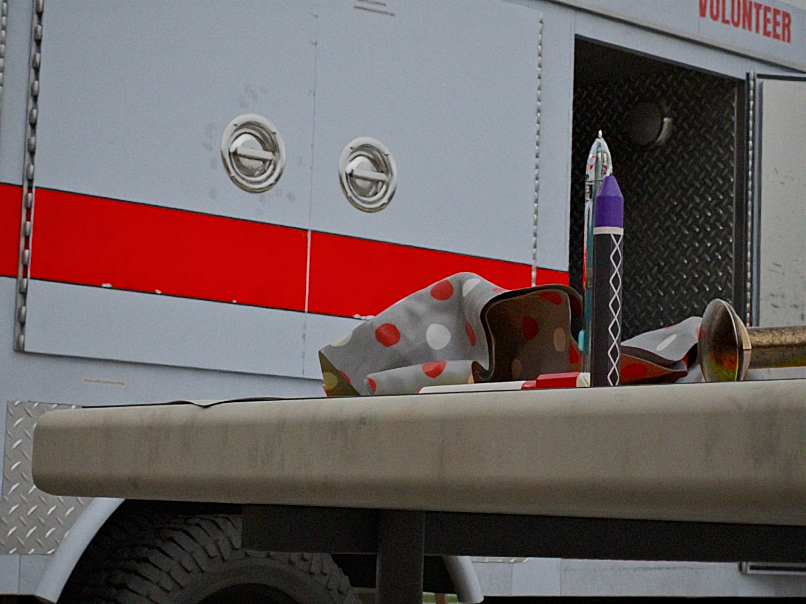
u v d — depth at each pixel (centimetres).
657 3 464.6
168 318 365.2
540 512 101.0
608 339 80.6
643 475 69.5
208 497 91.0
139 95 364.1
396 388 100.4
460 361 100.3
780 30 495.1
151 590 369.4
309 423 84.3
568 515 115.7
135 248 361.3
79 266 353.2
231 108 377.9
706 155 491.5
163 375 365.4
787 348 80.2
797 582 485.7
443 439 77.7
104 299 356.3
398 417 80.0
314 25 392.9
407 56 408.9
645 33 461.0
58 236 350.7
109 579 378.1
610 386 75.5
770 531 125.9
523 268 427.5
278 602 395.4
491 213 422.2
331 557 402.1
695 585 460.4
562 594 431.1
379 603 102.3
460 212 416.1
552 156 437.7
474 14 422.6
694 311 489.4
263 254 380.8
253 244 379.3
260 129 383.9
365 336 104.9
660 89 505.7
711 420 67.4
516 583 422.1
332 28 396.0
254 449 87.1
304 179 388.7
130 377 360.5
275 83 385.4
